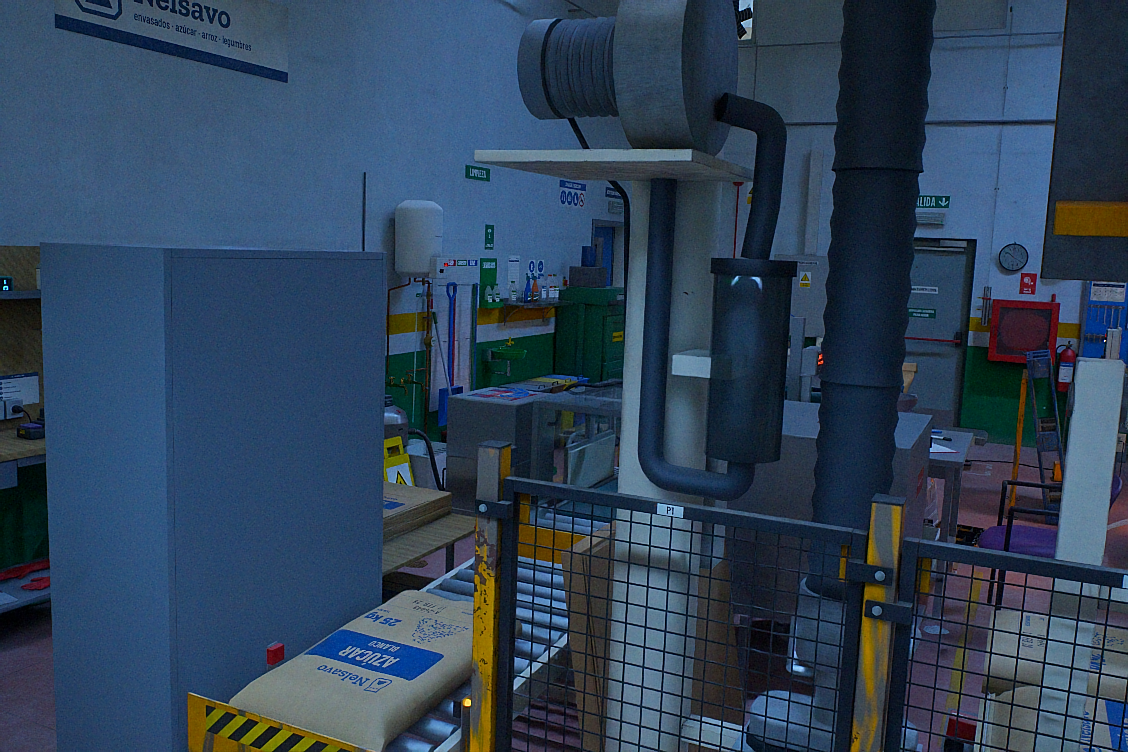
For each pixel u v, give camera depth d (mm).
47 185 4584
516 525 1948
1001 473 8656
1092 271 1678
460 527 4143
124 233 5004
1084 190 1639
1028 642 2462
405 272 6956
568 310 9557
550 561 3726
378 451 3183
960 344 10224
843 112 1857
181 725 2509
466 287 8068
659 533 2070
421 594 2996
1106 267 1666
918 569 1618
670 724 2136
